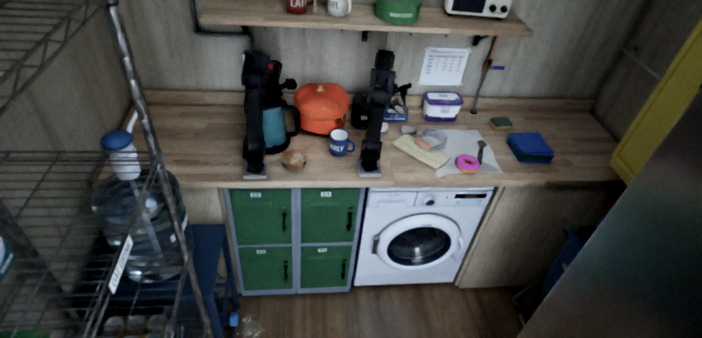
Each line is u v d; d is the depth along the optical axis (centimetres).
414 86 204.5
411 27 160.1
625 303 105.6
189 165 165.4
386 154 181.0
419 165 177.3
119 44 78.2
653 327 97.3
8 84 111.5
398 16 158.6
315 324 212.5
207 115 191.4
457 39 189.8
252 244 191.4
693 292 87.5
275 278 211.1
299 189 170.2
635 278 102.5
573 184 180.3
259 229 184.5
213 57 184.4
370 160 165.7
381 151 182.3
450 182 172.2
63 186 137.8
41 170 126.0
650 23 185.3
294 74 193.9
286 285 216.3
